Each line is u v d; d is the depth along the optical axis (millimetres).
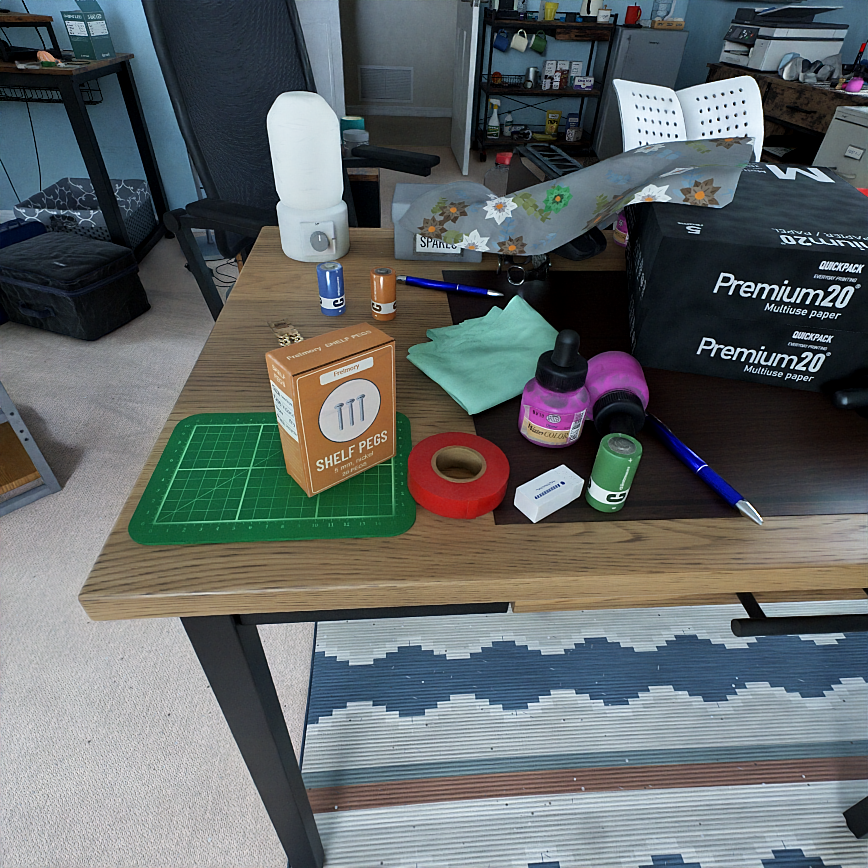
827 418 460
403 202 657
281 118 590
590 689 1038
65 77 1894
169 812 869
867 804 843
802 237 443
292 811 619
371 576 321
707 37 3883
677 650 1107
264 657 468
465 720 985
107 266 1924
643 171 567
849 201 527
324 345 328
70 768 913
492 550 340
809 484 396
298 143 599
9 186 2678
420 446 384
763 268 436
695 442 429
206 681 1030
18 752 929
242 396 457
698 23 3992
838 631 373
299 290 619
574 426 406
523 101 4432
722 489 376
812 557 345
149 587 311
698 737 979
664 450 420
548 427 404
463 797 892
